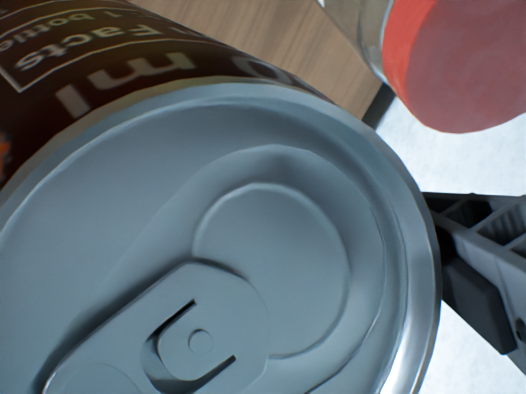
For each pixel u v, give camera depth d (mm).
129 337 104
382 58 361
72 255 101
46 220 99
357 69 537
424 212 111
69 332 103
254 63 109
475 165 526
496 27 353
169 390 110
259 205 108
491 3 343
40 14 134
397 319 119
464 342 532
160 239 105
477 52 358
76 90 102
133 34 116
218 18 472
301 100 102
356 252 114
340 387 118
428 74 355
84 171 99
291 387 116
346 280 115
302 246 111
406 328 119
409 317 118
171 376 110
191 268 105
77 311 103
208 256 107
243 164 106
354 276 115
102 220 101
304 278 113
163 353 106
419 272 116
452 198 127
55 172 98
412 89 357
